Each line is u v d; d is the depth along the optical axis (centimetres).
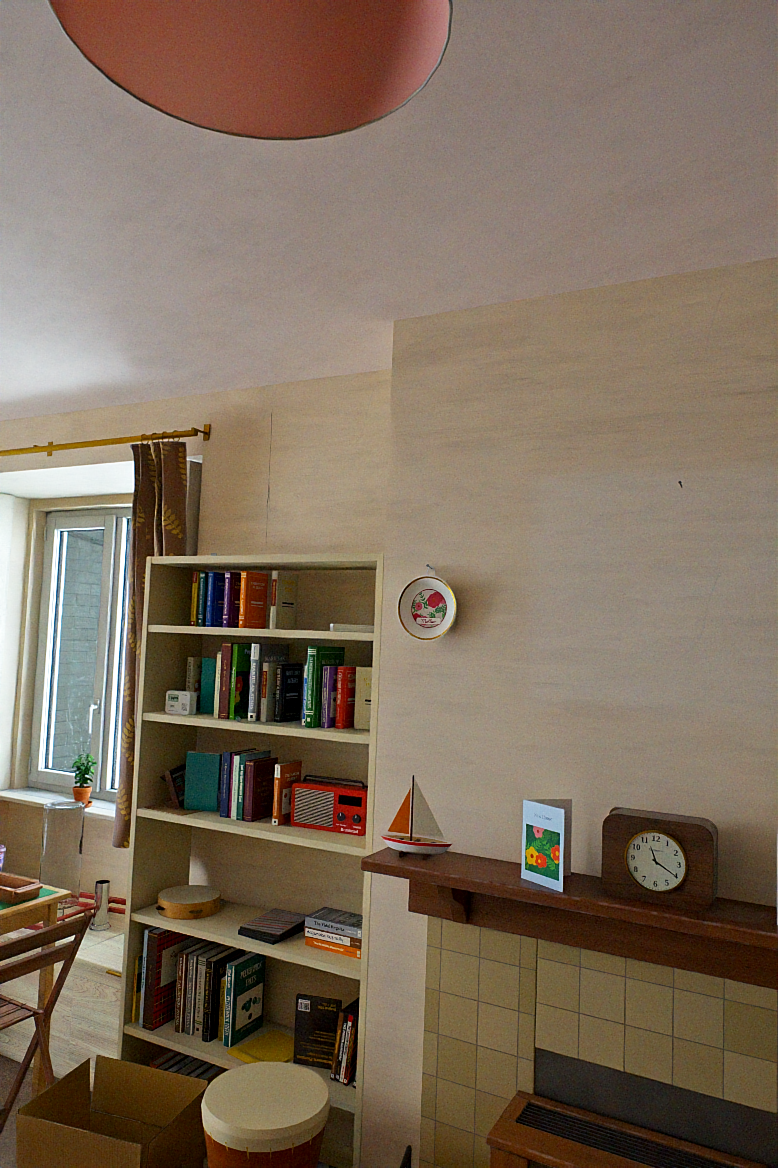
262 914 261.4
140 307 221.3
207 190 161.3
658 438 188.2
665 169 148.3
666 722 182.5
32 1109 219.5
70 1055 302.9
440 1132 197.2
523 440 203.4
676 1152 168.1
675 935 173.5
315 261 190.0
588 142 141.2
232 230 176.9
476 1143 192.9
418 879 186.6
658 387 189.1
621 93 128.4
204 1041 247.7
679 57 120.2
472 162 148.4
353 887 254.9
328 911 242.3
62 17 63.4
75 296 215.7
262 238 180.0
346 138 142.7
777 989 164.0
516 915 189.7
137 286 207.8
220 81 75.5
